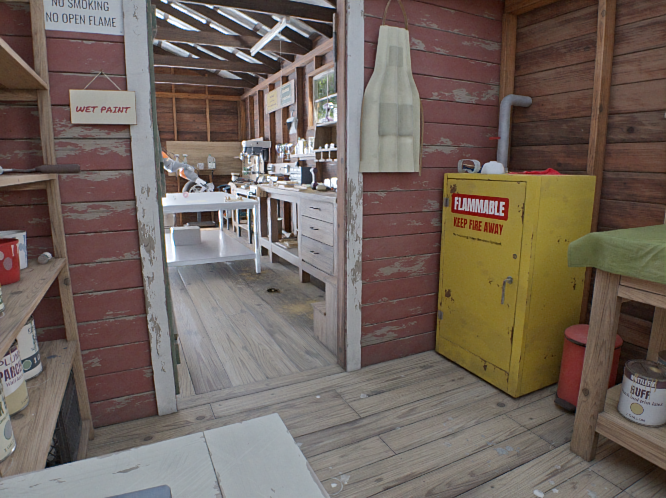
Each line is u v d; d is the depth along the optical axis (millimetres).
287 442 572
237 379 2235
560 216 1906
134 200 1706
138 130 1643
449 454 1634
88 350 1716
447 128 2348
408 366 2384
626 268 1349
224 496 472
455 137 2385
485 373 2170
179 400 2019
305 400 2035
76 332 1604
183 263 4059
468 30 2297
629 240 1337
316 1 4140
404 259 2374
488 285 2102
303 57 5077
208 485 489
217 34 4559
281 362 2435
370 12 2015
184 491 478
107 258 1688
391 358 2461
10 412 1084
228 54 6341
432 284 2502
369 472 1540
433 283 2504
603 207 2054
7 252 1160
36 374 1313
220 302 3514
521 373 1982
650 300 1318
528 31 2339
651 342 1773
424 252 2430
